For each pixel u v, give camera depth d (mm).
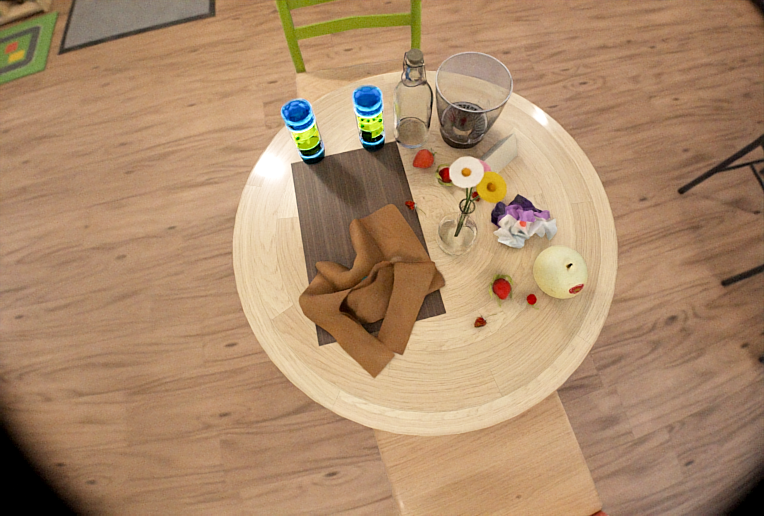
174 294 1402
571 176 787
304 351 643
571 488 777
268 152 810
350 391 617
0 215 1527
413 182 781
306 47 1928
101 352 1302
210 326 1354
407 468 801
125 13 2052
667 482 1124
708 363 1288
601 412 1232
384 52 1914
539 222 712
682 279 1425
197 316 1369
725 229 1512
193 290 1409
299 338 653
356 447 1194
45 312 1356
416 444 822
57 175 1615
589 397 1254
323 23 1172
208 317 1368
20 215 1529
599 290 687
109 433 1184
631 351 1316
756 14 2093
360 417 600
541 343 649
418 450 817
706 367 1282
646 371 1285
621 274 1438
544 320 666
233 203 1563
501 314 670
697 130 1723
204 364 1298
